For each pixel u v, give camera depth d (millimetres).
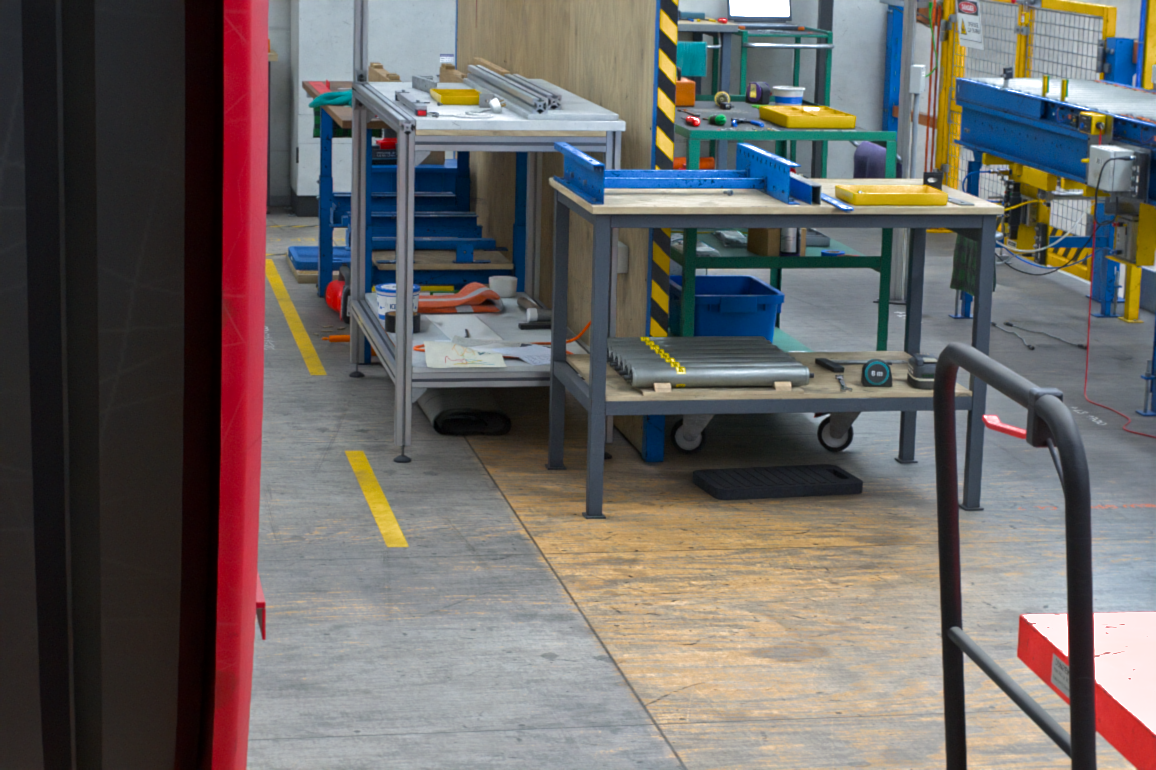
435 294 7777
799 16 12018
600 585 5552
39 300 438
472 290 7617
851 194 6128
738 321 7440
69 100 429
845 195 6178
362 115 7626
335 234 10856
